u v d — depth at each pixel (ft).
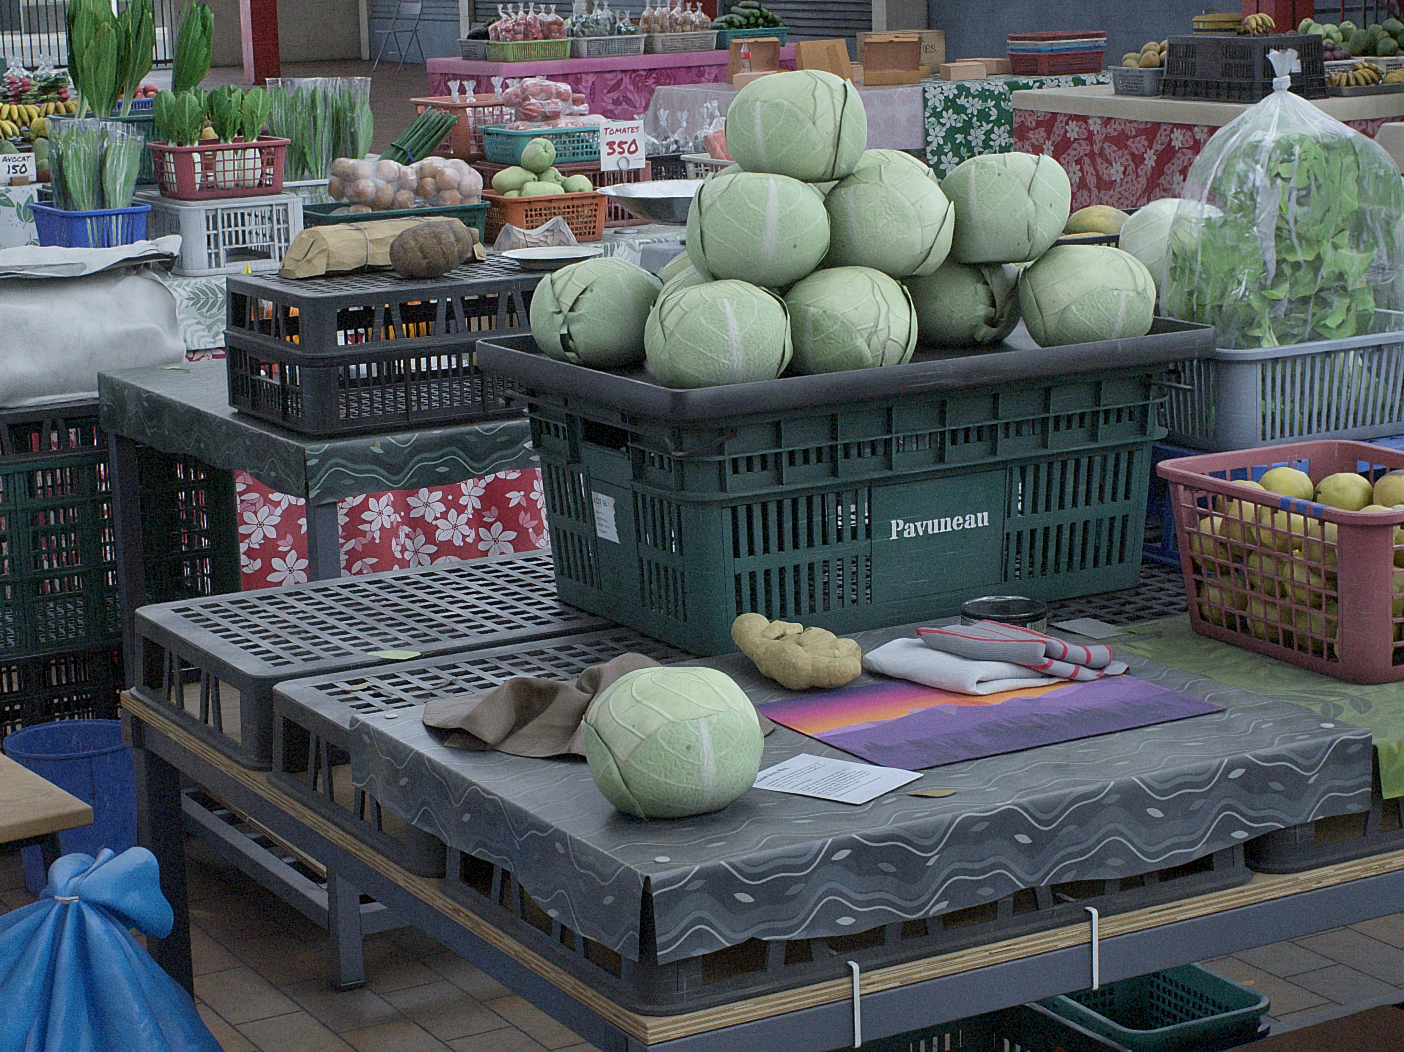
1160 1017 12.636
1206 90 39.005
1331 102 38.689
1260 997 12.047
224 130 23.341
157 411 17.235
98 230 22.439
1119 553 10.809
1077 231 20.749
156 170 23.244
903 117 48.163
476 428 15.771
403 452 15.572
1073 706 8.903
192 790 18.252
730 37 57.128
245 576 23.176
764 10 57.533
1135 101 40.000
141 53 24.405
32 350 18.204
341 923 15.852
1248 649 9.710
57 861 9.545
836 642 9.236
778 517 11.236
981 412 10.157
